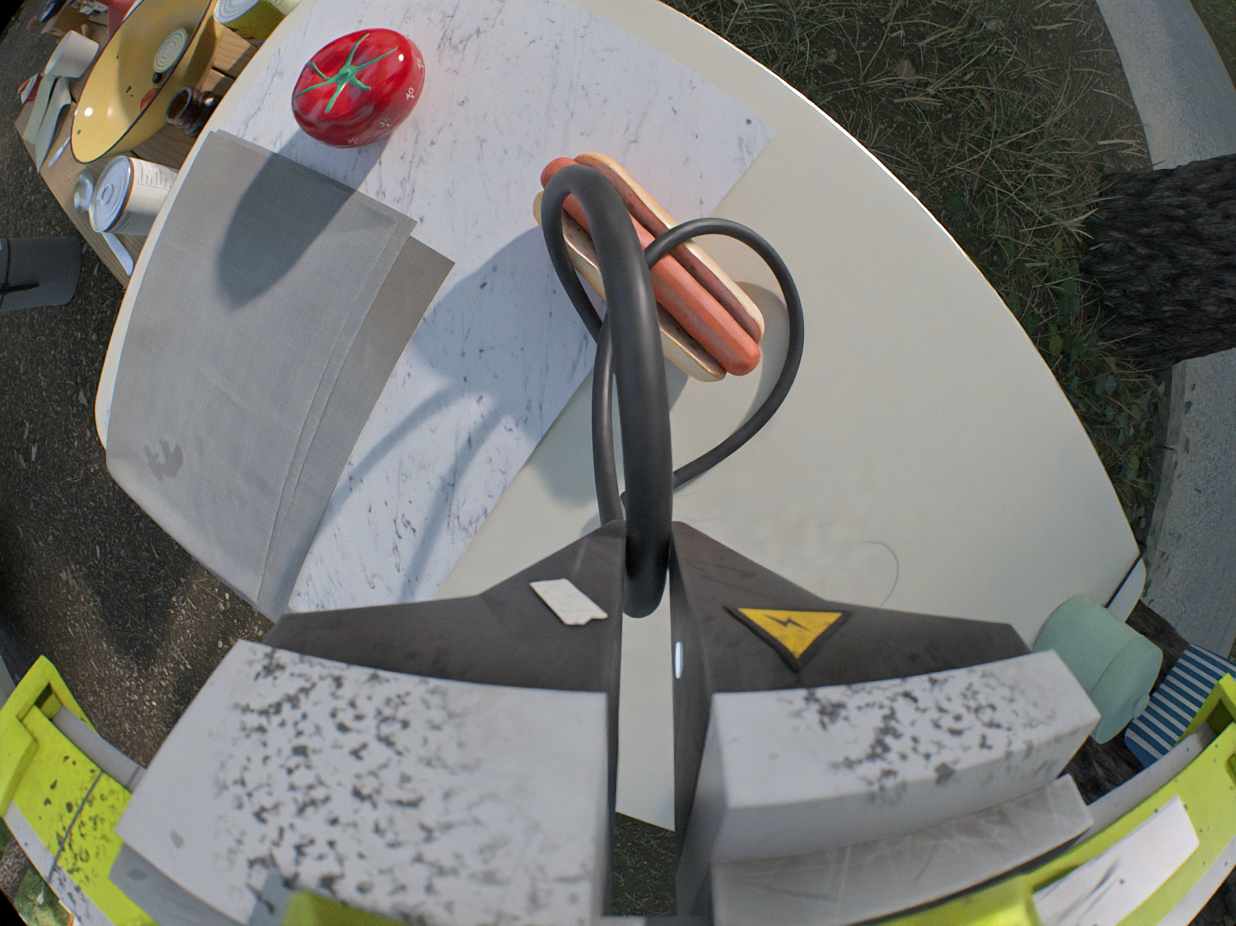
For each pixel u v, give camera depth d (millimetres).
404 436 262
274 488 259
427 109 219
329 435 257
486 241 240
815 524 292
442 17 202
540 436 267
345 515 271
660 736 325
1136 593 345
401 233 233
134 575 984
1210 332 557
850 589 305
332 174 223
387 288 240
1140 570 337
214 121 203
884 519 294
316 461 260
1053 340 903
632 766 332
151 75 271
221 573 266
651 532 87
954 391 277
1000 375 276
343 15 193
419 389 257
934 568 307
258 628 1036
